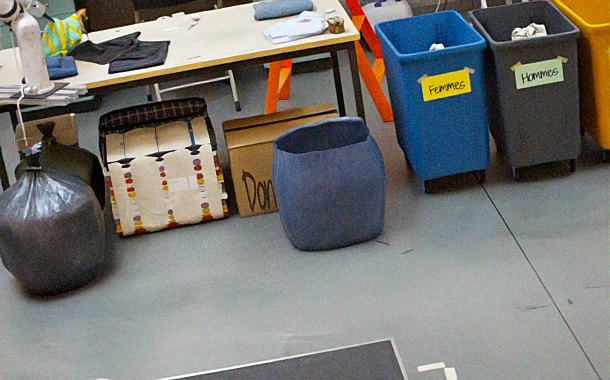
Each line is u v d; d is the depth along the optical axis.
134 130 6.125
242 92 7.614
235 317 5.172
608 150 5.957
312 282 5.349
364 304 5.119
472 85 5.731
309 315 5.103
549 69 5.682
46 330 5.290
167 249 5.830
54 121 6.472
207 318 5.197
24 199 5.453
